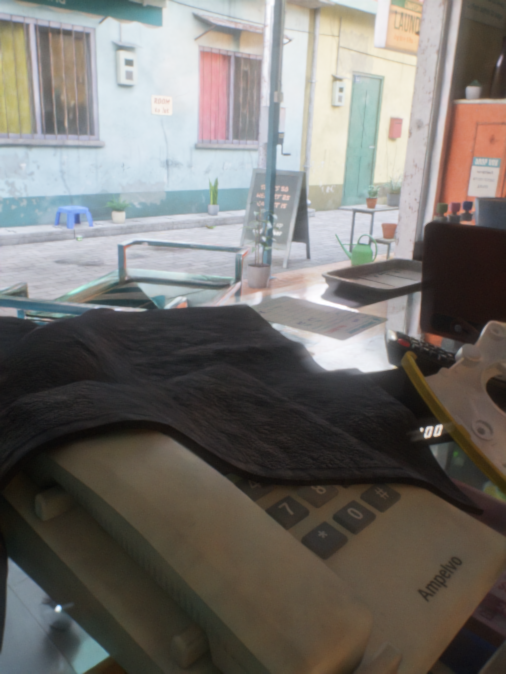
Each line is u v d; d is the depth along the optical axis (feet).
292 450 1.027
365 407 1.307
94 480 0.751
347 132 31.962
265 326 2.086
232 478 0.972
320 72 29.294
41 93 20.338
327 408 1.327
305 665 0.575
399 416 1.278
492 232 1.836
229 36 25.026
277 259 19.130
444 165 10.814
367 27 30.817
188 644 0.649
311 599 0.637
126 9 16.393
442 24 10.092
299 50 27.961
